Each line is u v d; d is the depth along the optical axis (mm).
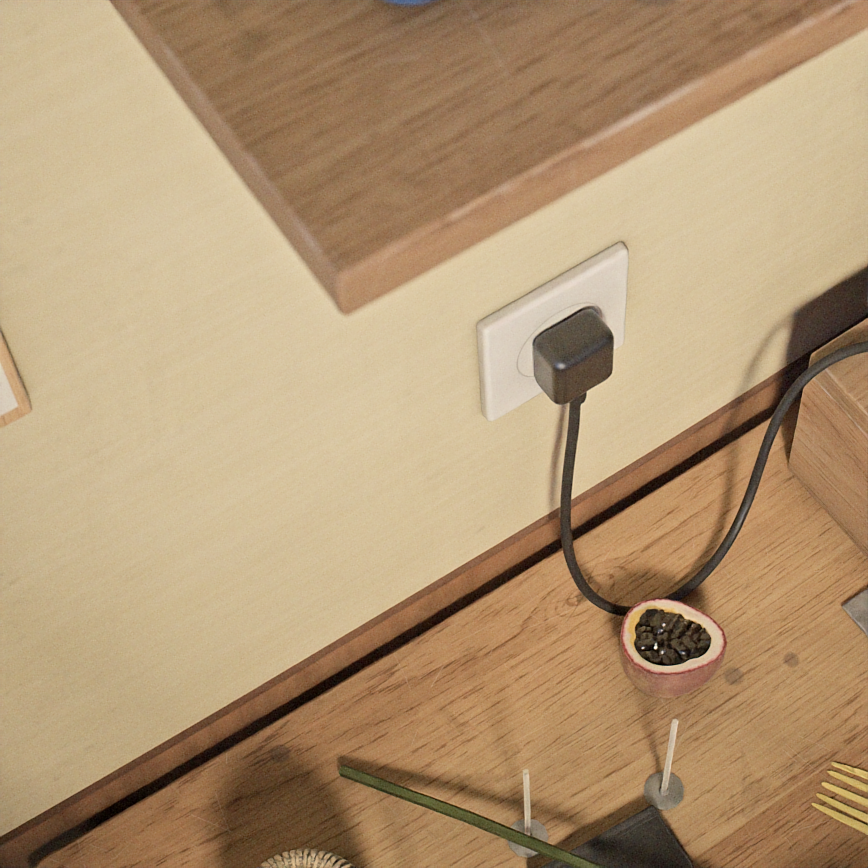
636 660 1013
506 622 1072
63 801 972
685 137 897
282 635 991
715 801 1002
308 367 834
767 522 1113
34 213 663
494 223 475
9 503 767
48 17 607
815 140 977
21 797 942
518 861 981
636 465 1113
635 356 1017
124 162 674
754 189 973
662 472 1144
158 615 900
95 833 988
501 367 920
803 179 998
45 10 604
